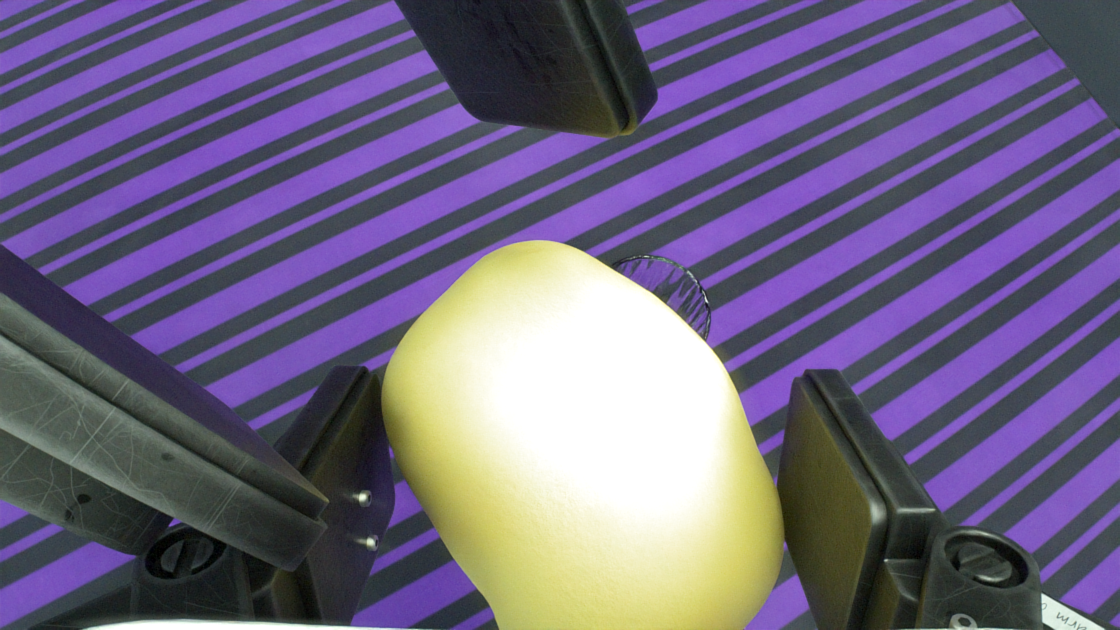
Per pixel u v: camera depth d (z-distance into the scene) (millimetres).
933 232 495
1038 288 487
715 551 101
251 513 56
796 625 403
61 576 381
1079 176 522
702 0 548
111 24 506
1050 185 517
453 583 398
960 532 79
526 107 88
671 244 477
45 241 446
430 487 106
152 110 484
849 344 462
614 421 101
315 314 444
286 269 452
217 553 79
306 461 91
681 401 106
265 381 428
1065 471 444
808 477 107
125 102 484
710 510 102
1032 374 465
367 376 114
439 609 393
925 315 473
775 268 476
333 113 492
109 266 444
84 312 63
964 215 502
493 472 99
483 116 97
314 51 508
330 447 94
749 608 110
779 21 547
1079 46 539
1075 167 525
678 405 106
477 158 488
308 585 87
